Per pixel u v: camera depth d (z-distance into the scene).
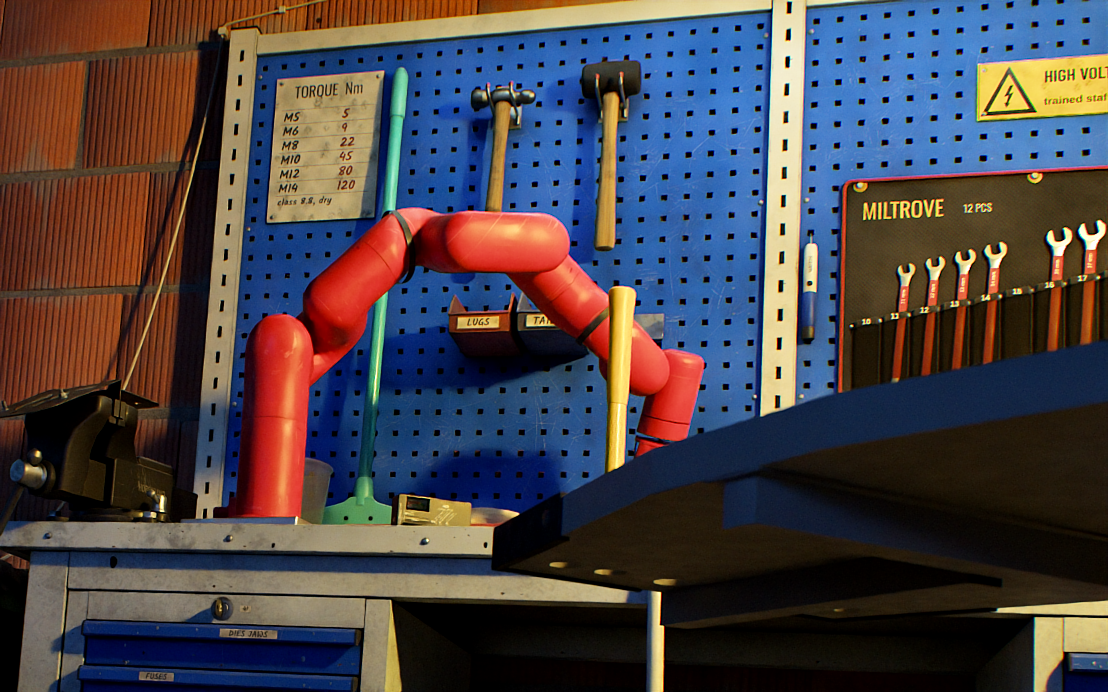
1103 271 2.491
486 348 2.740
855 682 2.569
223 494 2.919
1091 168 2.527
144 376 3.060
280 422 2.233
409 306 2.863
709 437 0.986
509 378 2.783
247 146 3.003
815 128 2.732
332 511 2.735
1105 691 1.811
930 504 0.994
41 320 3.151
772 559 1.223
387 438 2.836
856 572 1.195
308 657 2.116
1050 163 2.557
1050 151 2.560
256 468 2.228
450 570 2.069
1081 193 2.532
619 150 2.786
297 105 2.992
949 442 0.857
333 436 2.869
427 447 2.810
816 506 0.966
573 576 1.367
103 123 3.178
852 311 2.614
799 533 0.966
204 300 3.045
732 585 1.325
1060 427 0.813
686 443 1.006
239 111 3.020
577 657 2.596
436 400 2.819
